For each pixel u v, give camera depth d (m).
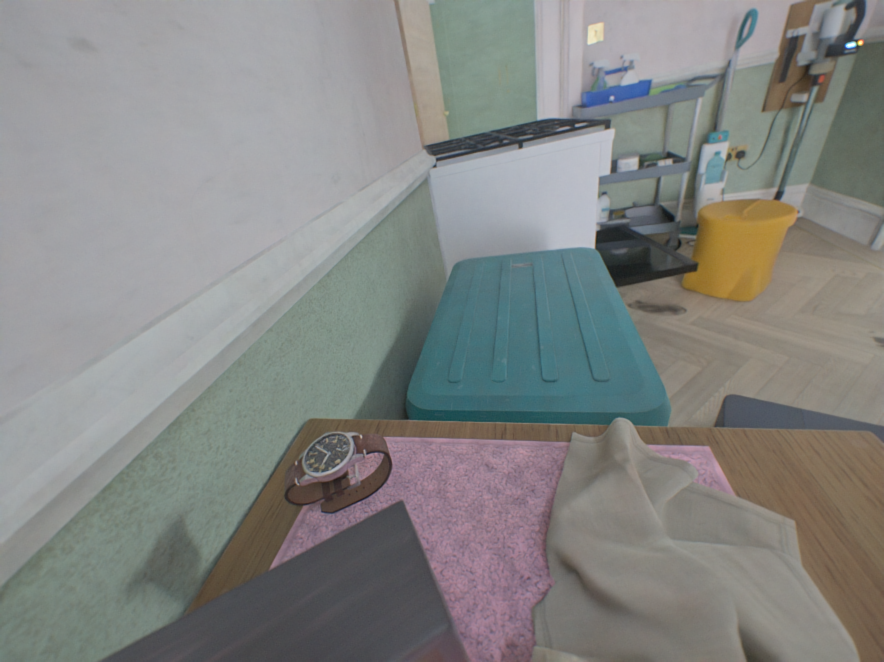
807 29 1.866
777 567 0.193
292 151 0.395
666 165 1.966
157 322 0.238
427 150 1.458
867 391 1.164
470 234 1.328
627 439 0.258
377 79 0.643
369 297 0.568
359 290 0.535
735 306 1.665
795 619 0.175
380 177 0.626
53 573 0.185
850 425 0.870
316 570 0.145
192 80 0.278
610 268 1.580
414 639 0.120
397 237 0.704
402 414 0.684
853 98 1.939
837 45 1.711
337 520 0.279
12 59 0.180
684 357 1.451
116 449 0.197
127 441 0.203
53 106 0.194
